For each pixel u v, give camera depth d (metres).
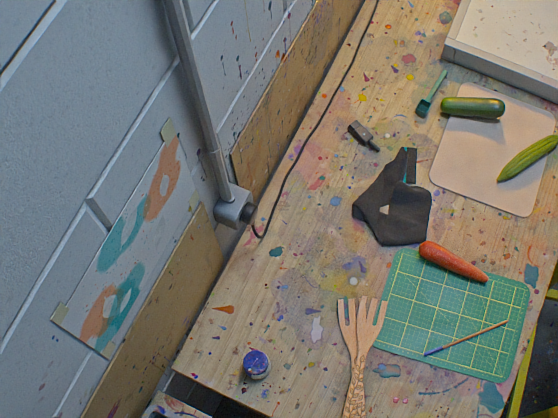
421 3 1.653
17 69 0.546
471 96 1.518
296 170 1.479
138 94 0.771
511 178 1.420
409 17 1.636
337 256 1.385
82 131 0.687
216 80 0.980
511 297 1.307
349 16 1.600
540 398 1.978
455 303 1.315
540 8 1.546
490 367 1.249
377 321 1.306
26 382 0.772
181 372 1.307
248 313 1.349
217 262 1.354
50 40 0.574
